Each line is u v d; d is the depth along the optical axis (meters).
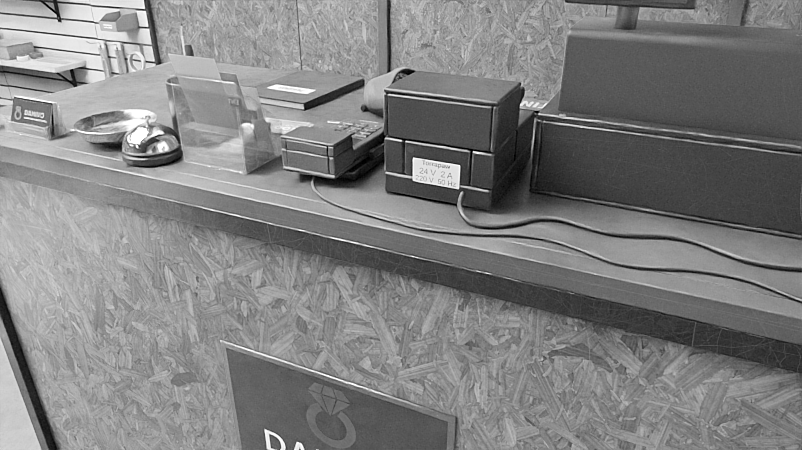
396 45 2.395
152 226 0.888
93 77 3.126
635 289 0.593
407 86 0.720
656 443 0.675
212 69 0.777
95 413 1.198
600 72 0.701
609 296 0.608
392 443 0.856
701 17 1.921
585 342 0.660
